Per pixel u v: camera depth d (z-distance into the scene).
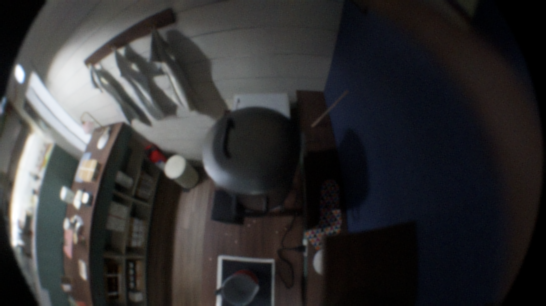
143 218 1.432
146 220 1.423
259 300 0.499
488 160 0.076
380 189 0.368
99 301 0.427
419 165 0.230
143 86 0.731
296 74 0.786
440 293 0.100
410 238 0.207
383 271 0.189
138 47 0.541
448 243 0.129
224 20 0.519
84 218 0.643
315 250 0.513
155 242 1.419
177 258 1.356
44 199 0.825
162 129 1.201
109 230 1.007
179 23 0.493
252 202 0.407
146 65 0.654
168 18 0.447
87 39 0.343
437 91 0.165
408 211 0.251
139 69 0.664
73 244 0.521
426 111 0.202
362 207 0.459
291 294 0.550
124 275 0.865
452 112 0.140
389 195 0.326
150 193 1.568
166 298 1.118
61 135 1.048
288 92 0.901
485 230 0.063
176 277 1.254
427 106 0.197
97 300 0.413
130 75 0.613
